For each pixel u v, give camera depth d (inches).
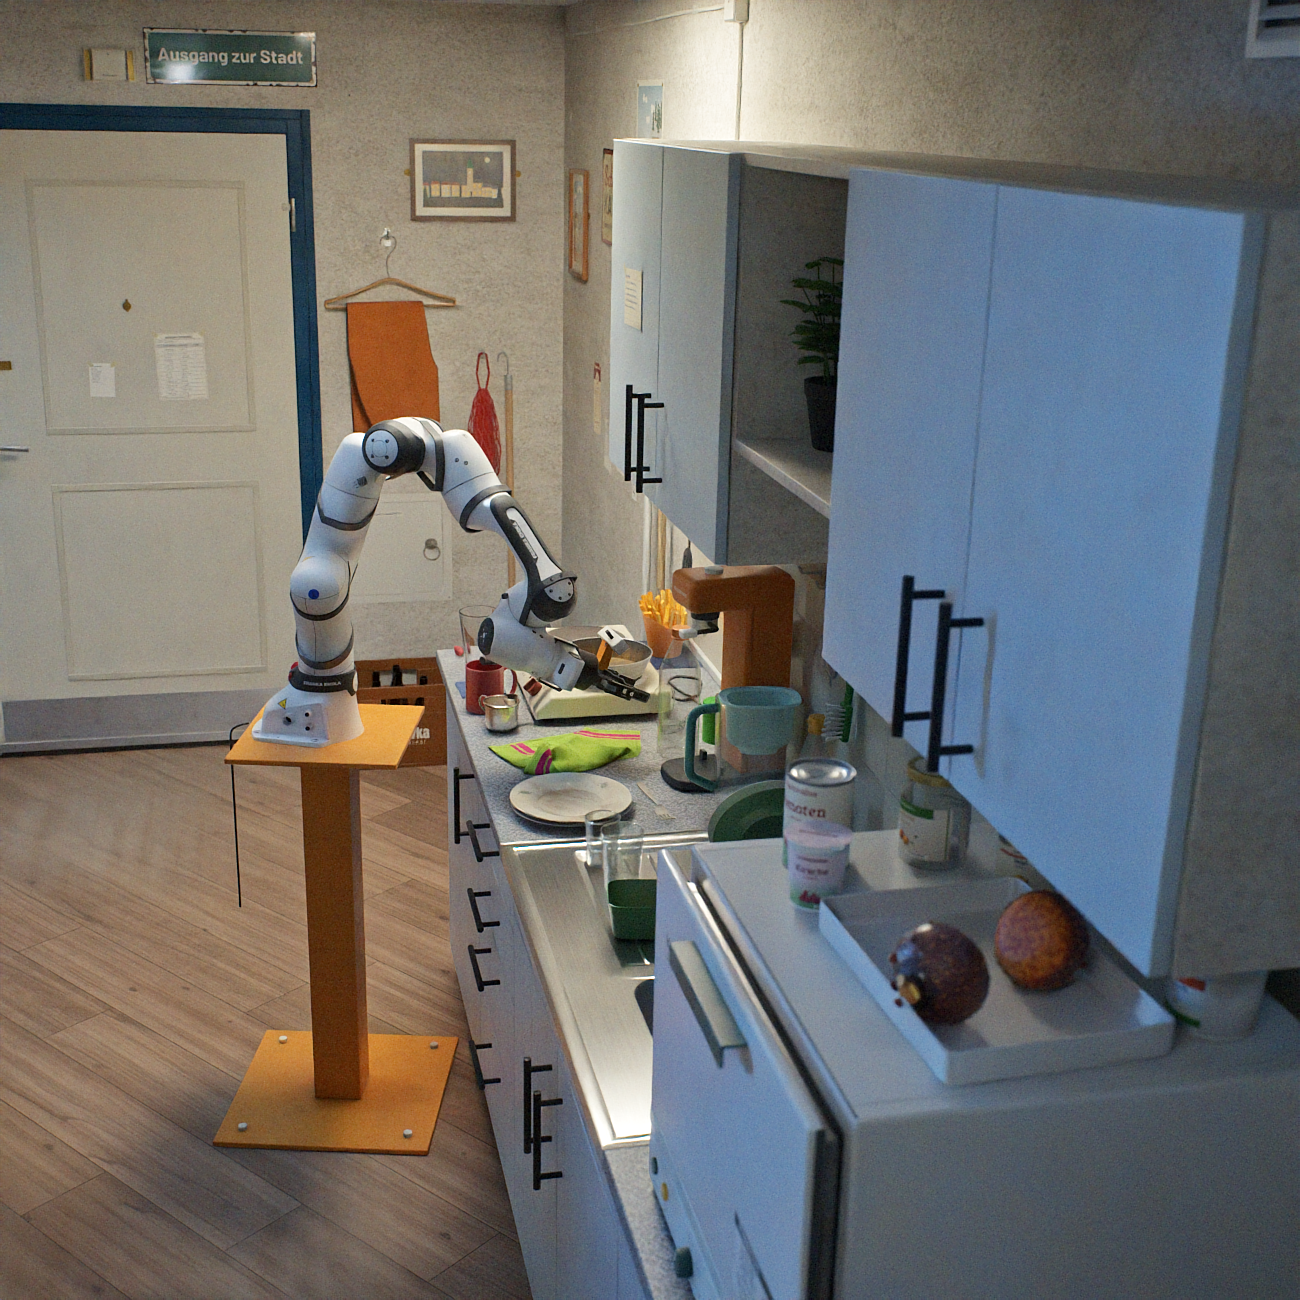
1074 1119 55.55
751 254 92.69
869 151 98.17
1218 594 47.49
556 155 210.27
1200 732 48.76
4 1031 154.45
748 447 93.39
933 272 64.48
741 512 97.92
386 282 210.49
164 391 208.17
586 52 193.42
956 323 62.57
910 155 91.27
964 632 63.18
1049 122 81.84
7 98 194.93
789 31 120.50
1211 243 45.58
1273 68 63.72
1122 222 50.21
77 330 203.86
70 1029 155.02
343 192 206.12
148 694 219.34
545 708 135.46
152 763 217.10
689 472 103.39
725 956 64.14
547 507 223.86
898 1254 55.68
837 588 77.21
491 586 225.51
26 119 195.54
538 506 223.55
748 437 95.87
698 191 98.16
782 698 119.74
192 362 207.85
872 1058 57.30
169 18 196.06
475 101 206.23
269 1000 160.76
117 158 198.99
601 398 194.28
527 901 105.98
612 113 181.02
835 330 89.43
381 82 203.22
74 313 203.20
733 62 134.82
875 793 109.56
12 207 198.14
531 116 208.20
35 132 196.23
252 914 177.59
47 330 203.12
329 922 139.09
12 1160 135.84
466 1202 131.89
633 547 180.86
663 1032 73.78
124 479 210.42
